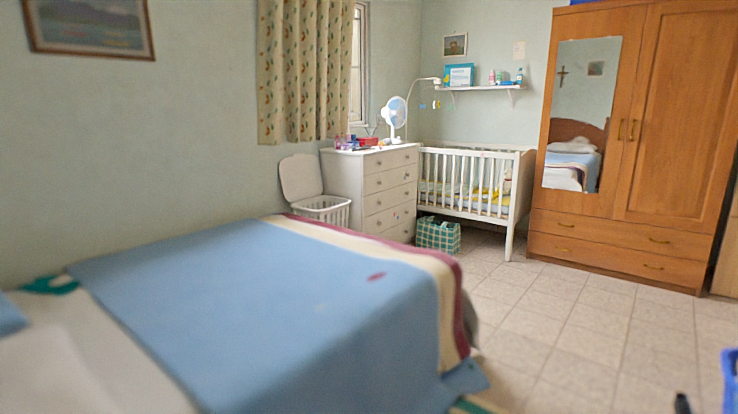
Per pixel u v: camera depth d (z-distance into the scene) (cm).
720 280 252.0
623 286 269.0
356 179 282.6
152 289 152.6
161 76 201.9
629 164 258.2
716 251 281.7
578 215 284.3
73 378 90.1
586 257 287.0
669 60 234.5
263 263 177.1
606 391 172.4
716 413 159.8
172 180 215.0
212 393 96.9
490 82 348.9
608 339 209.7
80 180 180.9
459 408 162.8
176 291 151.2
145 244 208.9
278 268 171.6
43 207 171.6
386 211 309.7
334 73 286.7
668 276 257.7
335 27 276.6
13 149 160.7
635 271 269.1
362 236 213.6
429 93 398.3
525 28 329.5
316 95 282.1
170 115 208.6
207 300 144.3
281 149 272.2
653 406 163.7
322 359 112.2
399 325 141.1
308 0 252.0
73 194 179.6
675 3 227.4
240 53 235.5
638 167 255.8
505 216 308.1
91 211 186.5
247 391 97.3
